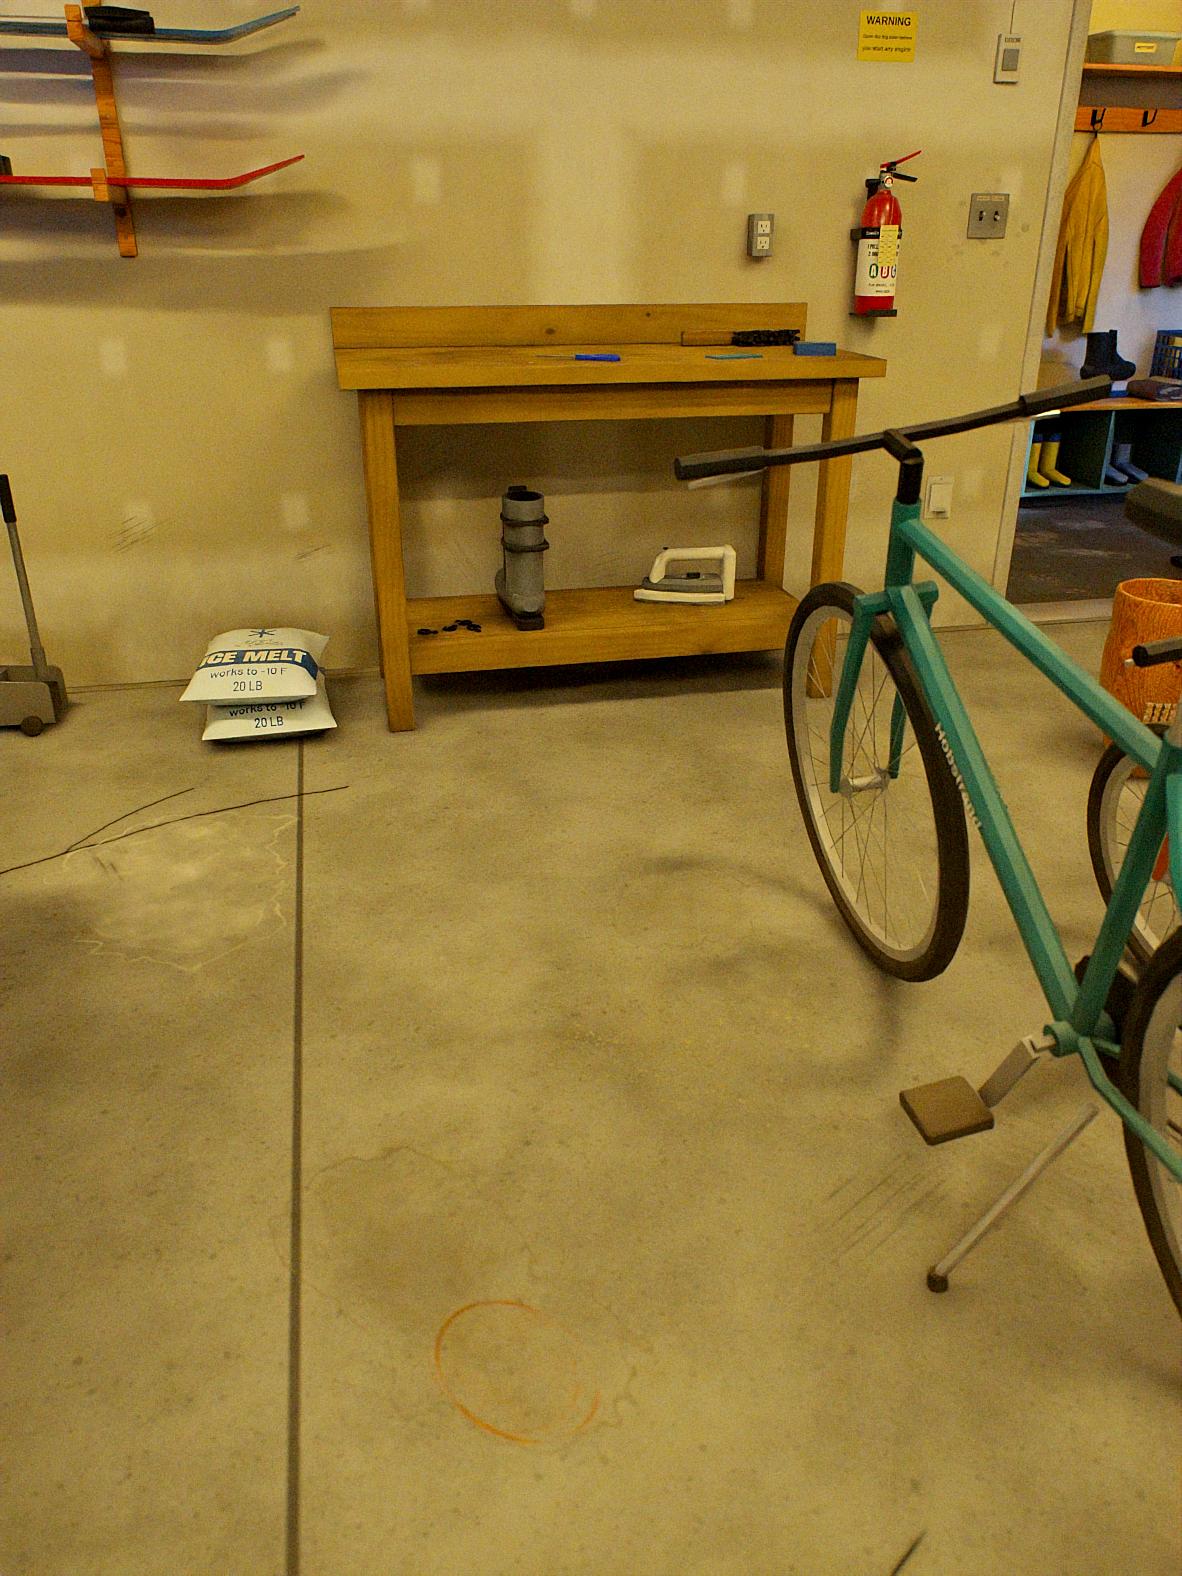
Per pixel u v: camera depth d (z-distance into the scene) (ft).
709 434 11.328
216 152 9.514
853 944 7.073
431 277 10.235
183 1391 4.344
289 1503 3.964
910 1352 4.504
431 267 10.203
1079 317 17.952
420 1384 4.374
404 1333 4.575
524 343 10.533
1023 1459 4.114
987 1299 4.729
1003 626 4.522
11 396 9.904
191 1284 4.784
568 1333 4.577
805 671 7.118
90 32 8.462
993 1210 4.624
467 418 9.140
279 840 8.251
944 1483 4.034
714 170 10.381
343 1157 5.440
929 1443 4.167
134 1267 4.861
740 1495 3.994
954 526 12.285
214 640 10.345
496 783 9.108
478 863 7.960
